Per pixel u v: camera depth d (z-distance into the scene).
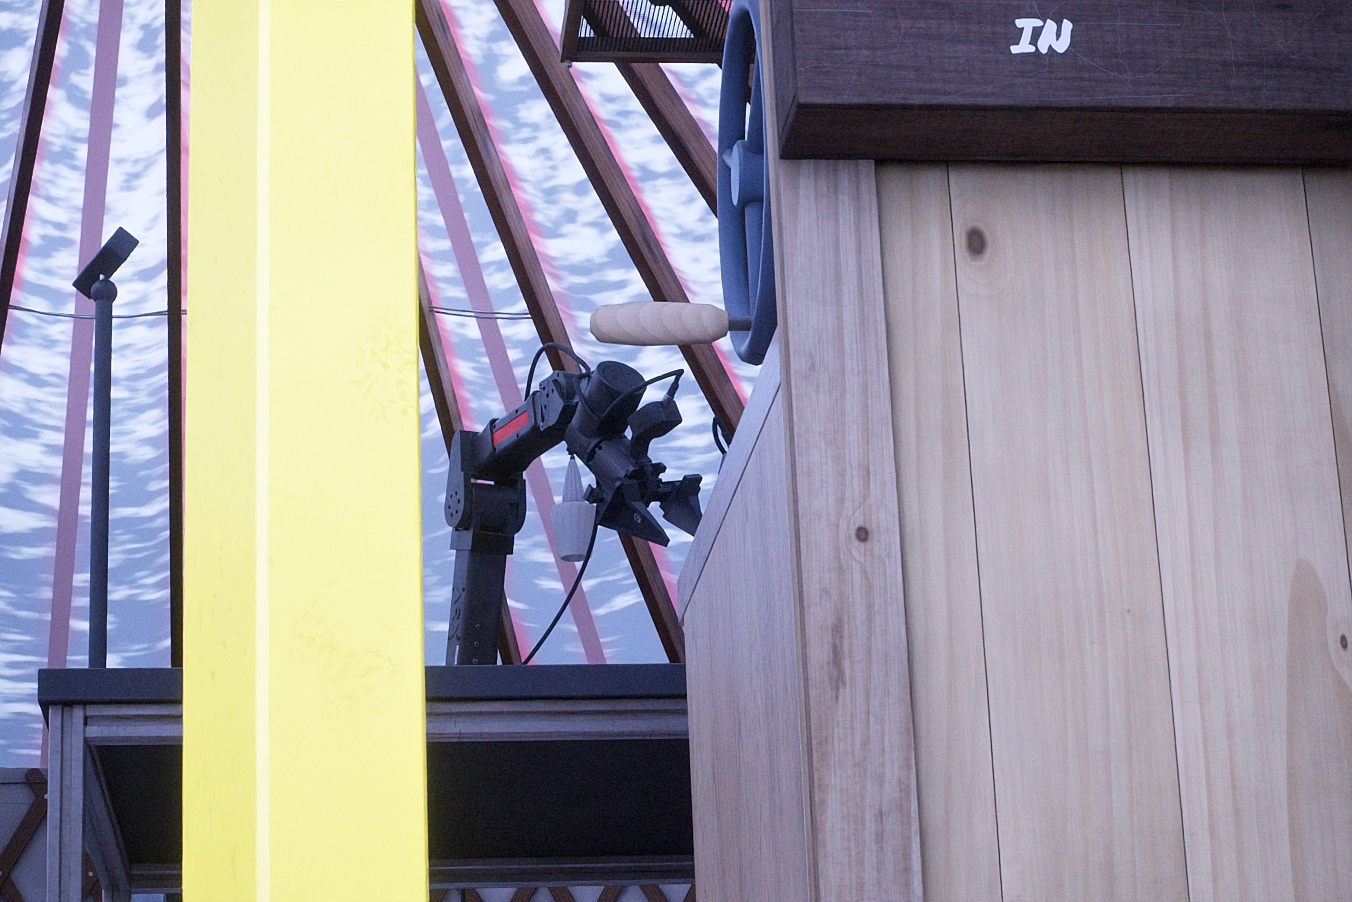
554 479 8.574
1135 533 1.730
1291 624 1.724
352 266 0.513
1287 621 1.724
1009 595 1.709
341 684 0.488
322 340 0.505
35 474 8.408
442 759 2.903
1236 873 1.674
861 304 1.733
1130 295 1.777
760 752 1.857
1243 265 1.792
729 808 2.013
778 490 1.768
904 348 1.749
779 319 1.757
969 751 1.678
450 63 7.208
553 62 7.221
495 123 7.476
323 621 0.490
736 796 1.976
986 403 1.744
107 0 7.072
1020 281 1.771
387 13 0.532
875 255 1.744
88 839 3.070
